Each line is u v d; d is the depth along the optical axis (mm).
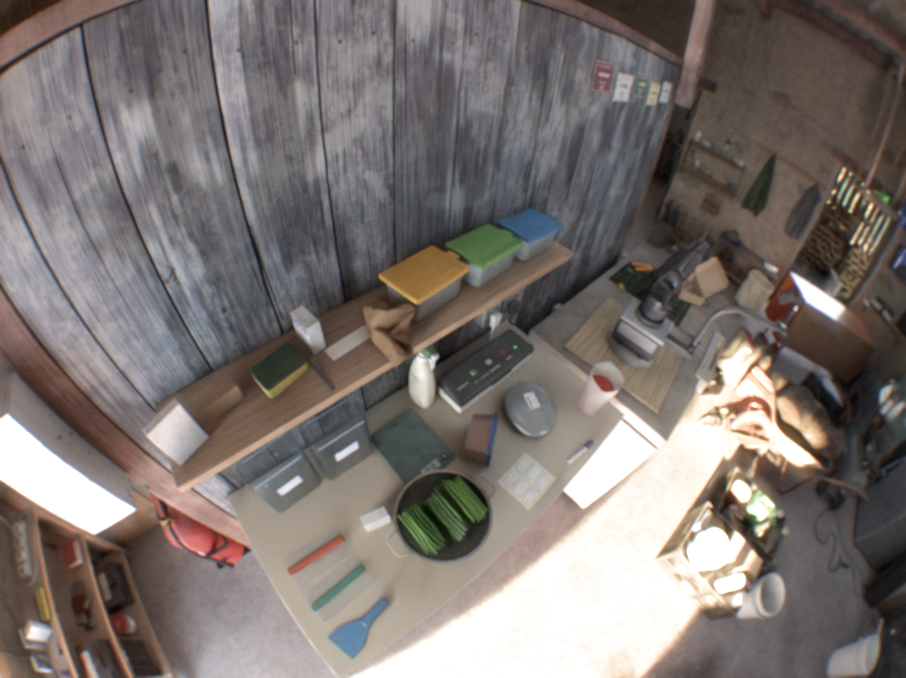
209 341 581
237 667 1022
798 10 986
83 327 378
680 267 1118
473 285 823
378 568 778
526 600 1391
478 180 824
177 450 464
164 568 1285
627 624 1250
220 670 986
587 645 1200
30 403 313
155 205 384
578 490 1659
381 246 750
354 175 596
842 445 1191
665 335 1196
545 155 936
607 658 1135
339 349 679
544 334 1433
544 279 1467
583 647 1195
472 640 1256
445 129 659
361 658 609
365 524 788
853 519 1285
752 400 2106
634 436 1214
